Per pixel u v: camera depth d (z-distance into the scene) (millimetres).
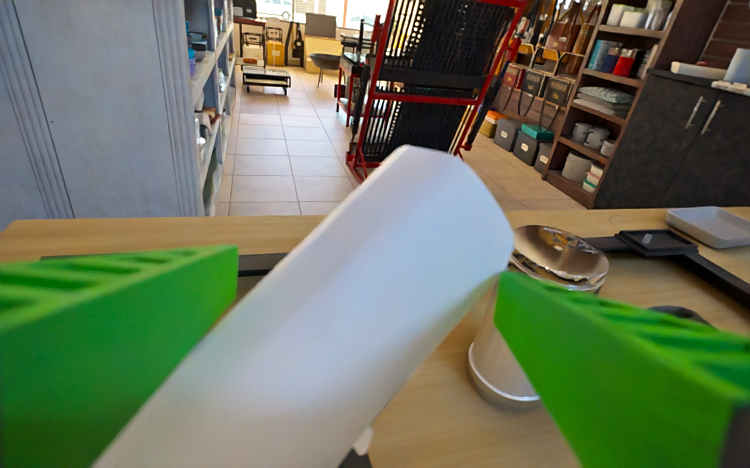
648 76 2356
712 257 540
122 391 57
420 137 2894
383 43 2241
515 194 2980
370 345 83
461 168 96
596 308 70
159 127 1372
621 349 54
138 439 73
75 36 1185
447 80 2566
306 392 77
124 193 1453
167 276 67
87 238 401
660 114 2291
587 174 3066
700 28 2330
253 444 72
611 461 54
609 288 441
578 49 3118
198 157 1529
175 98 1338
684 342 58
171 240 416
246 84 4653
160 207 1514
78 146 1336
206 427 70
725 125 1975
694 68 2166
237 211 2232
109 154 1373
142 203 1489
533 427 276
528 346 83
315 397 77
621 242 489
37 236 394
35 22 1145
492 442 262
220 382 75
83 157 1357
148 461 69
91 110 1293
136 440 73
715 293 460
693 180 2125
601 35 2792
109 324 52
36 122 1267
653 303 426
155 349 65
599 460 56
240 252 413
